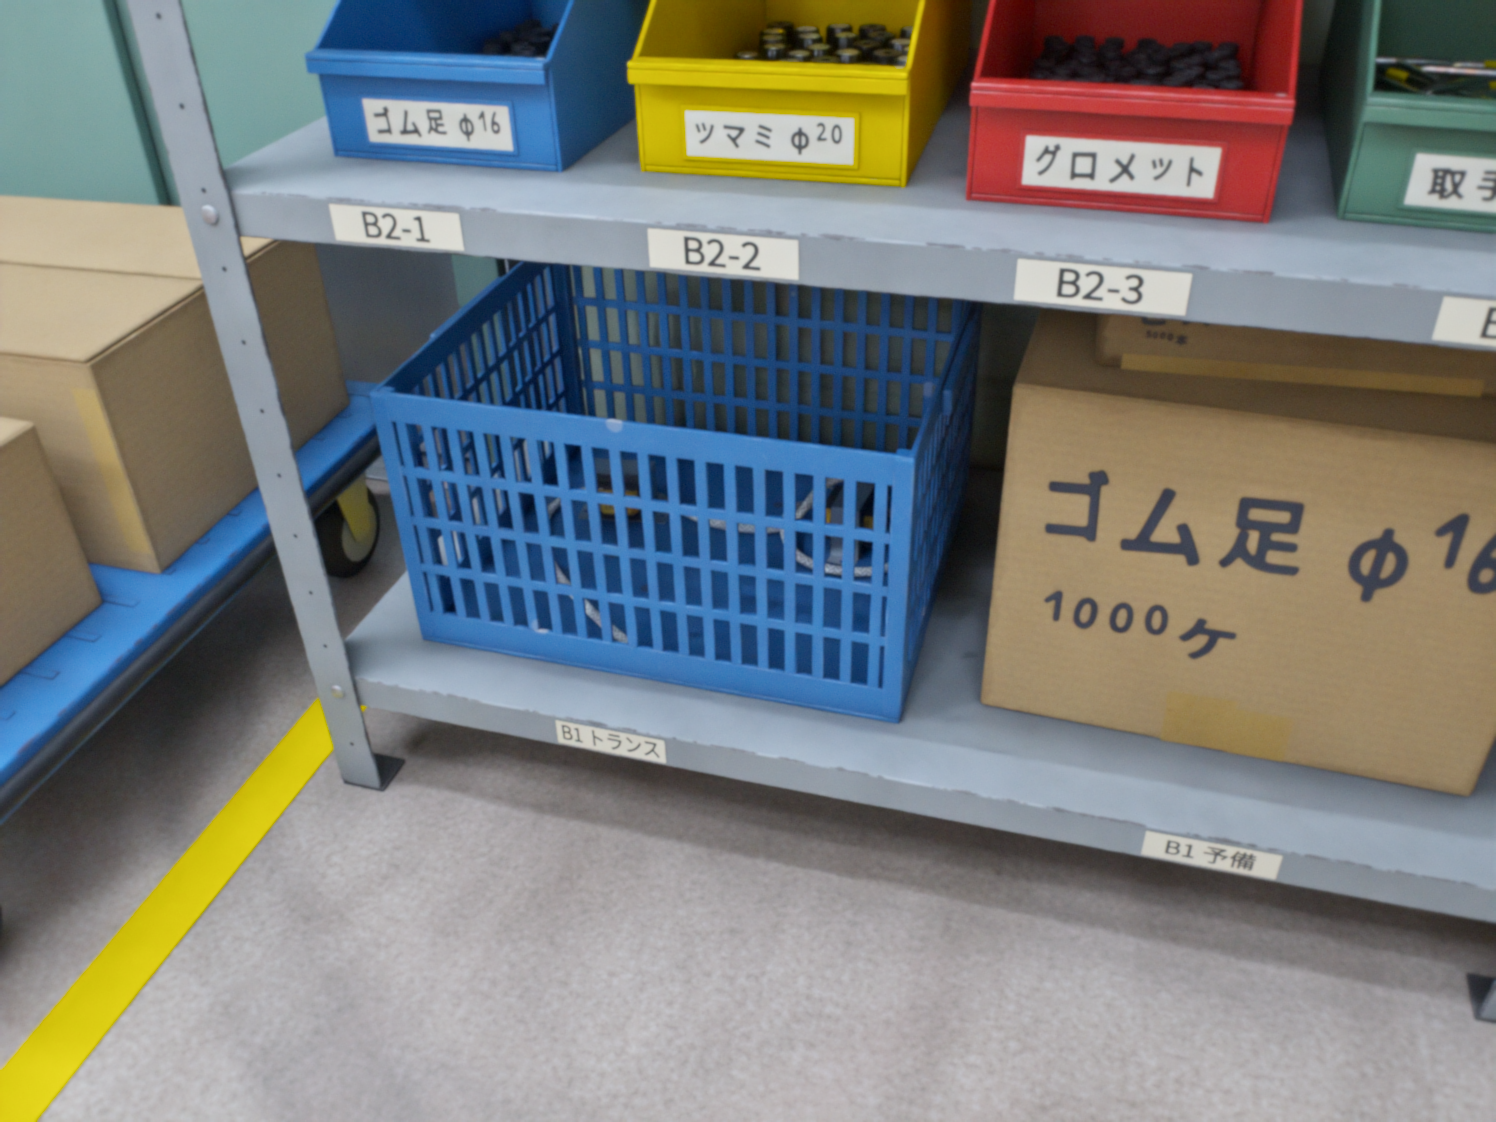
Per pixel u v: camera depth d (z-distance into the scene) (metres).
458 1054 0.843
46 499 0.913
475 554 0.947
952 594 1.046
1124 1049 0.831
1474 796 0.843
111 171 1.372
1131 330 0.783
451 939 0.921
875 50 0.872
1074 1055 0.829
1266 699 0.850
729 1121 0.798
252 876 0.975
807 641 0.995
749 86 0.709
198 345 1.020
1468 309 0.595
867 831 0.996
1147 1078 0.813
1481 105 0.610
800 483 1.189
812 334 1.117
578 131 0.780
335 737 1.024
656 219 0.696
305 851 0.995
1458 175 0.637
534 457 0.880
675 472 0.852
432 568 0.968
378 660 0.997
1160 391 0.772
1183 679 0.863
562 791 1.042
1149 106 0.643
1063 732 0.907
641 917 0.933
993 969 0.886
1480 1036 0.828
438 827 1.013
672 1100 0.811
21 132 1.378
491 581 0.958
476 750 1.085
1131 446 0.782
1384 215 0.661
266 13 1.237
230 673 1.180
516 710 0.947
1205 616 0.831
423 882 0.966
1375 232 0.653
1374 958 0.882
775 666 0.971
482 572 0.957
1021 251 0.644
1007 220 0.680
